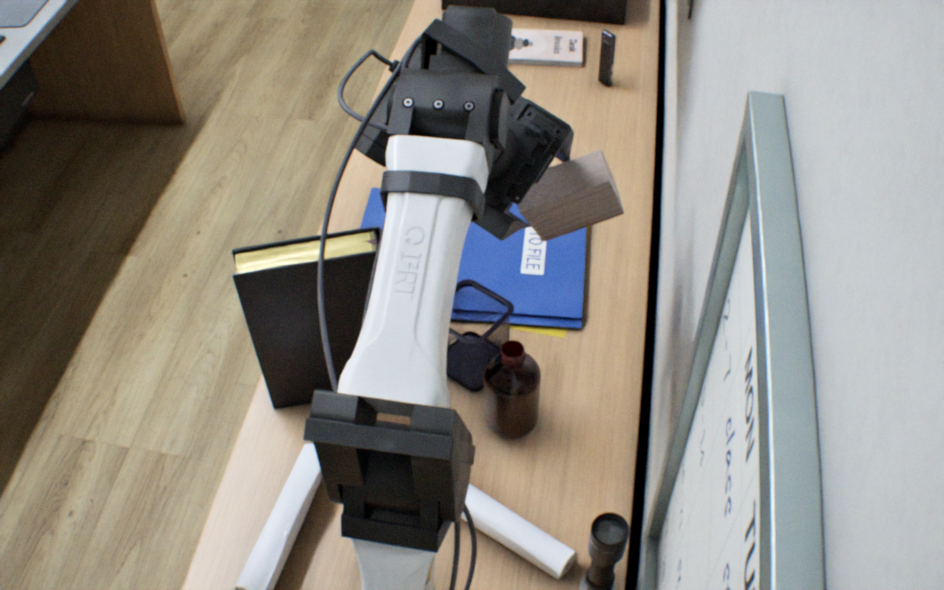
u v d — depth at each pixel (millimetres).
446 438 554
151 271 2542
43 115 3071
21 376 2296
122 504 2037
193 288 2493
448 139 620
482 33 688
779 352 330
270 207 2706
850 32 310
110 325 2410
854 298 281
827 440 293
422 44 692
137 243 2621
